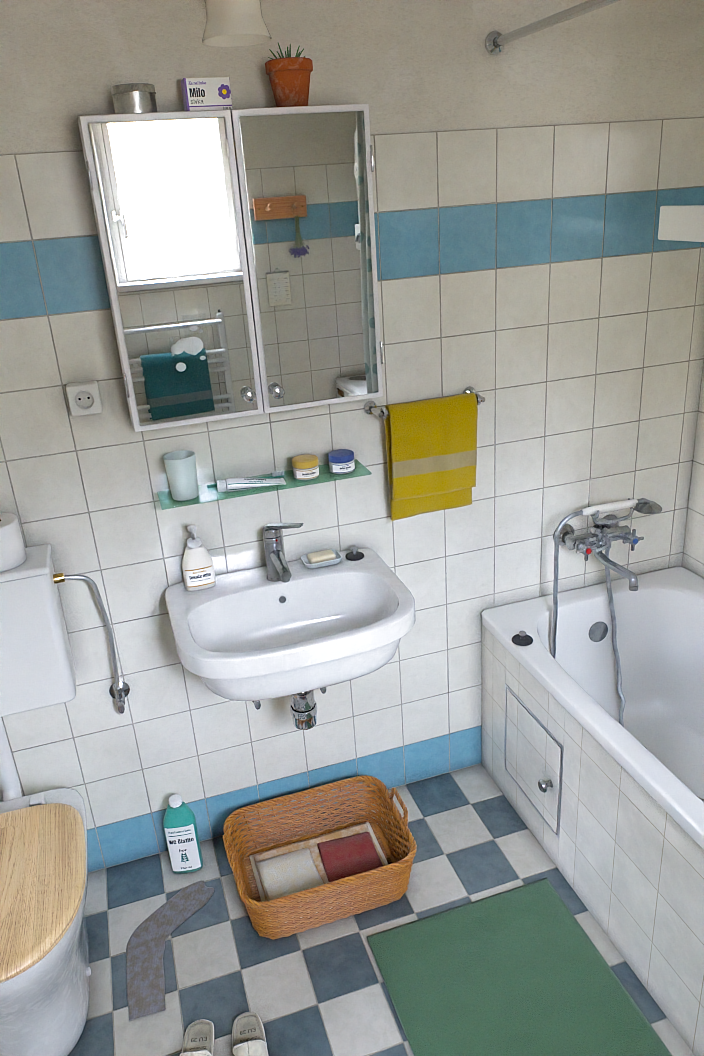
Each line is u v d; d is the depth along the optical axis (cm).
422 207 185.0
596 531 224.7
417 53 173.3
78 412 173.9
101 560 191.4
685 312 217.1
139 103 150.7
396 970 187.6
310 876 211.9
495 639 225.4
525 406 212.2
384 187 180.8
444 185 184.8
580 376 214.2
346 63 169.7
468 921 198.7
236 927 202.8
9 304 165.9
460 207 187.8
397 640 181.0
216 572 201.7
